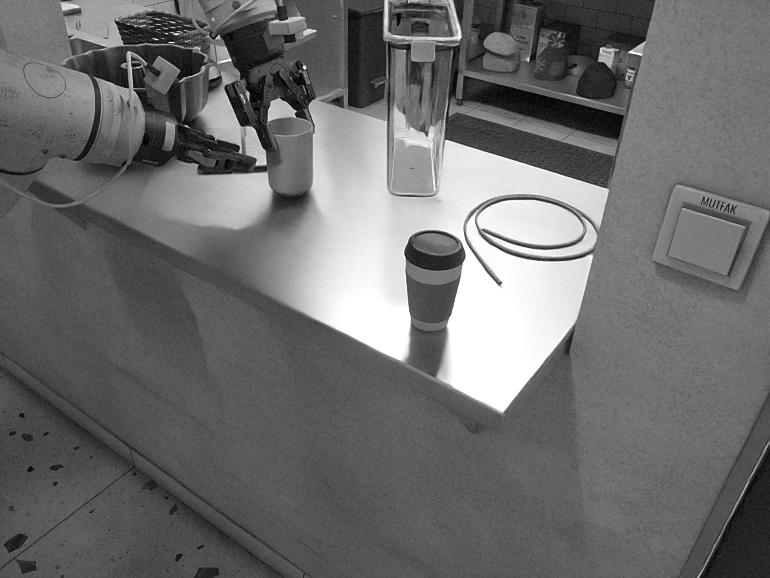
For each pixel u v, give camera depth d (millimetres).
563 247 936
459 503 1061
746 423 705
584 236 961
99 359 1647
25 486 1769
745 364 675
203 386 1390
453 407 717
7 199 818
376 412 1078
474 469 1001
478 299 832
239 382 1294
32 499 1737
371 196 1038
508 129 3775
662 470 797
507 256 913
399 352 748
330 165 1121
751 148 581
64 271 1529
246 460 1431
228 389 1333
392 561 1268
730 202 604
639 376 755
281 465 1350
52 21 1272
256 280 851
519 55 3895
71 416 1948
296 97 987
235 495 1548
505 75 3858
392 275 868
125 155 808
